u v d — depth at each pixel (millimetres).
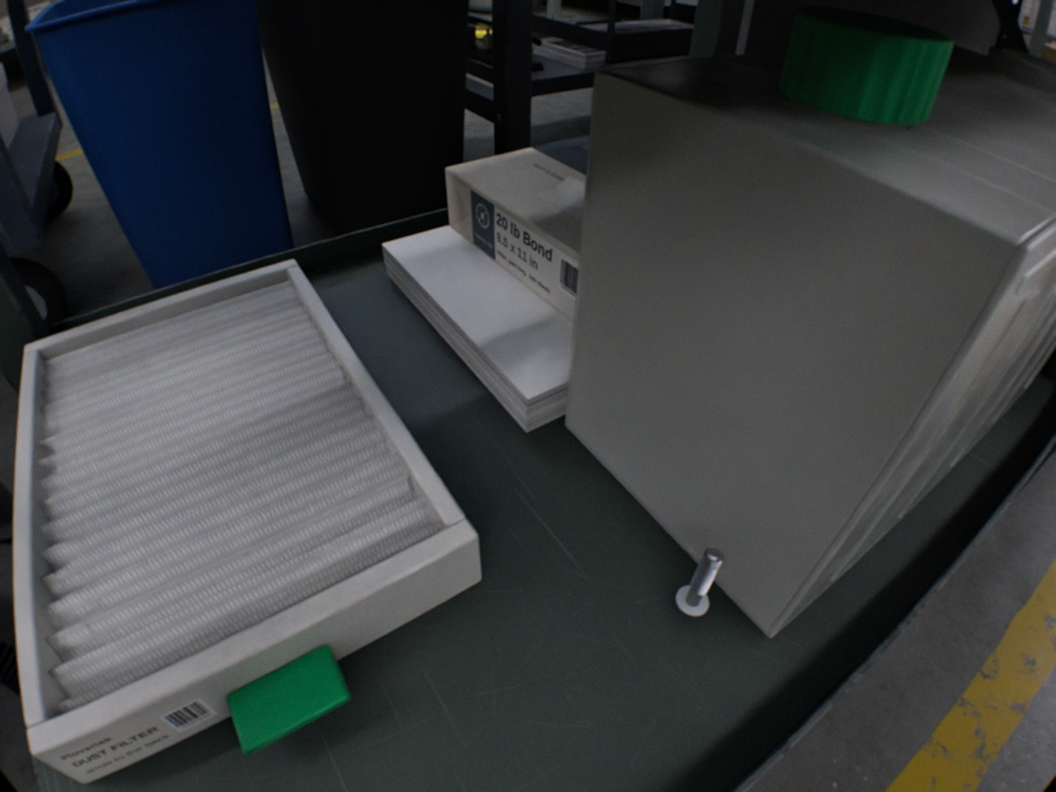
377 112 733
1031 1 4961
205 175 658
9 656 318
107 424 298
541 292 392
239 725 196
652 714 223
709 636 249
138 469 274
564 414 352
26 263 625
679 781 204
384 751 211
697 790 201
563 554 279
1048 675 387
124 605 217
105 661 205
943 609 440
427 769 207
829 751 363
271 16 718
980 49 974
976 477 317
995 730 361
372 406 299
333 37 643
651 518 296
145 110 576
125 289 782
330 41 645
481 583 267
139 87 559
